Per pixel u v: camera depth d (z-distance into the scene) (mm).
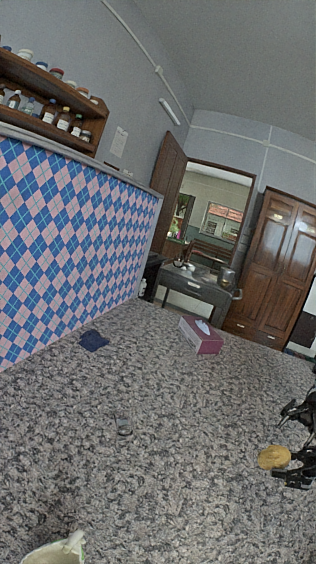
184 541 214
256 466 417
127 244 1042
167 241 4938
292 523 223
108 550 174
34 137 368
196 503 309
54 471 310
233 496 328
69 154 483
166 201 2753
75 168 550
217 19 883
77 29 698
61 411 471
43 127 805
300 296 2344
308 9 362
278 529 217
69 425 440
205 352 939
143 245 1234
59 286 674
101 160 1571
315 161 2323
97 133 1169
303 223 2209
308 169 2399
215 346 945
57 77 737
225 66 1556
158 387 672
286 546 161
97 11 676
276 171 2576
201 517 274
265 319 2532
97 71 1061
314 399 457
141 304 1282
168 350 902
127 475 357
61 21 574
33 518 190
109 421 493
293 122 2103
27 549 118
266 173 2632
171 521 261
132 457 407
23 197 431
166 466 400
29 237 494
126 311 1141
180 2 757
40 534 162
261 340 2581
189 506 301
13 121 690
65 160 503
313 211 2138
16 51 530
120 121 1548
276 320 2487
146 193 1034
